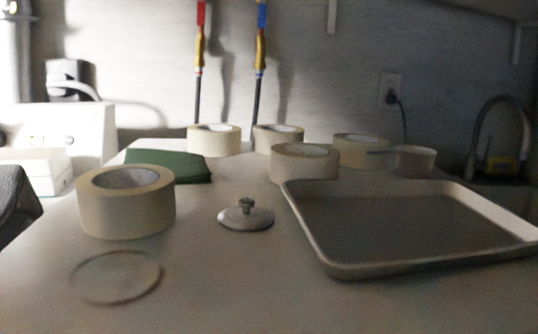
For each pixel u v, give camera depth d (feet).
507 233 1.225
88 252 0.983
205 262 0.991
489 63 3.119
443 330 0.723
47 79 2.636
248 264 0.995
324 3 2.839
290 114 3.148
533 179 3.314
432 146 3.369
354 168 2.068
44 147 2.059
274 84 3.046
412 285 0.908
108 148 2.396
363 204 1.487
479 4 2.699
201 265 0.974
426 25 2.958
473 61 3.102
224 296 0.842
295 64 3.001
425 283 0.916
